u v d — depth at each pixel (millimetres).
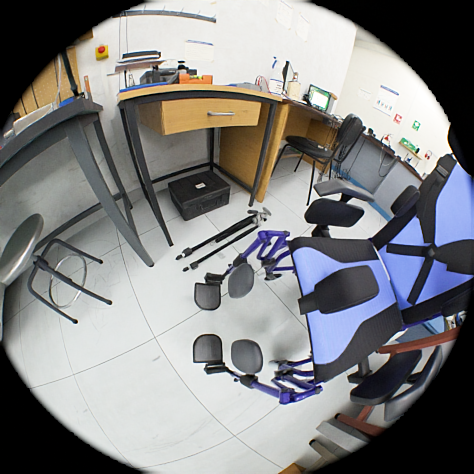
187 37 323
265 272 607
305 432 225
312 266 291
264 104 607
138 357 440
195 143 1012
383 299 238
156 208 569
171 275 705
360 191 310
